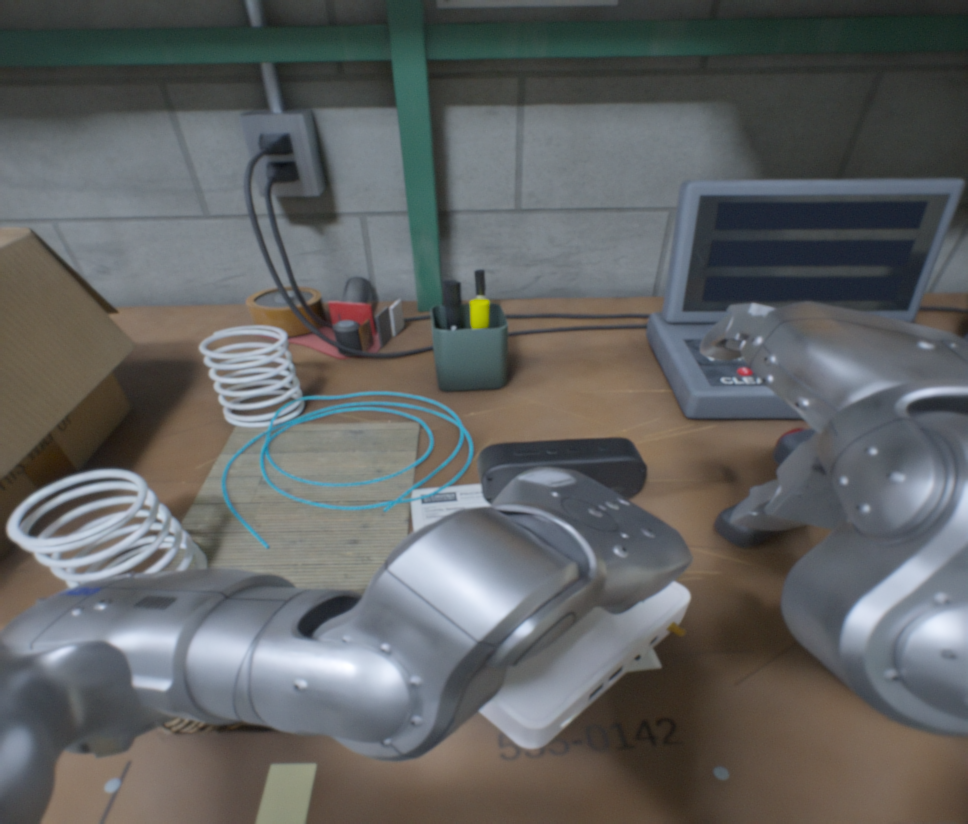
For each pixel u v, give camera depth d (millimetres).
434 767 346
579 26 654
